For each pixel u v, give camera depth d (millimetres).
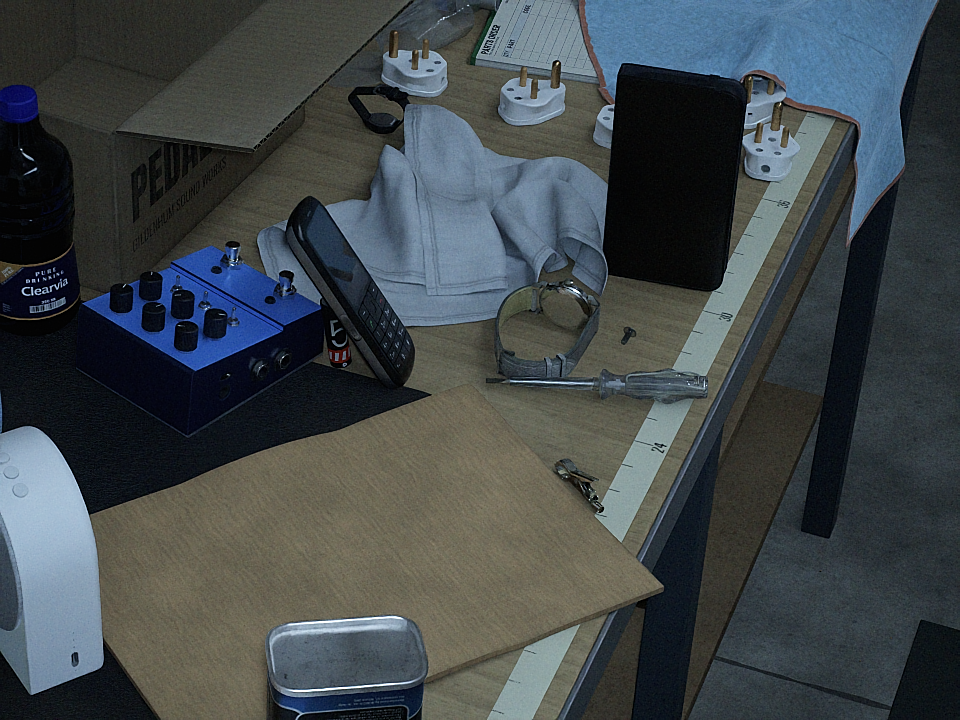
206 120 1480
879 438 2916
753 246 1646
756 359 2152
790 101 1803
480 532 1378
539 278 1603
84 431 1440
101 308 1464
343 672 1097
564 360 1496
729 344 1553
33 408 1455
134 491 1397
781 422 2604
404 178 1626
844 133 1779
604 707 2236
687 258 1586
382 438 1440
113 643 1287
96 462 1417
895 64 1907
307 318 1484
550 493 1411
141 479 1406
